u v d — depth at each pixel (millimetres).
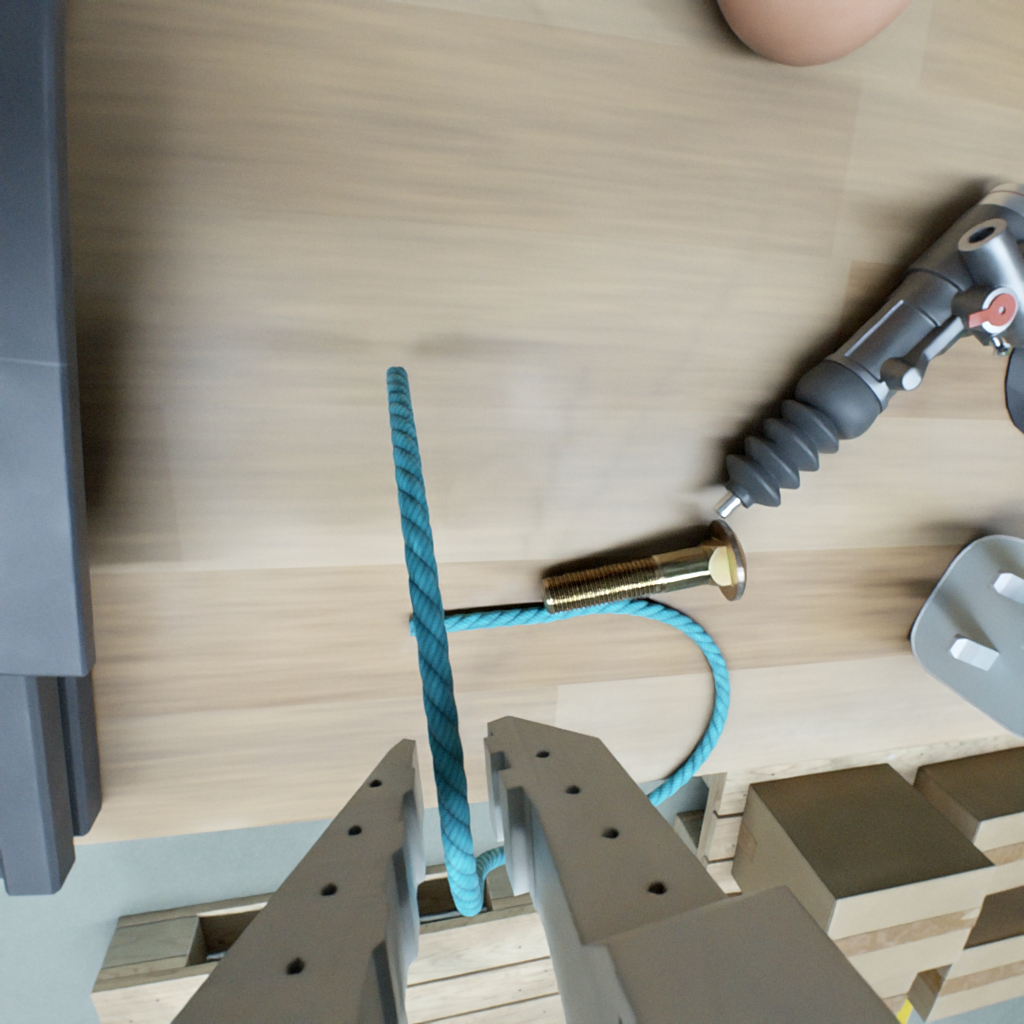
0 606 119
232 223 138
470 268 151
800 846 1031
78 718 157
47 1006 1178
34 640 123
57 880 150
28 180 98
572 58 141
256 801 189
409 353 155
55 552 118
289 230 140
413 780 93
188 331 143
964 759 1270
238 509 159
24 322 105
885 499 200
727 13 130
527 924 1167
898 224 170
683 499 185
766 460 168
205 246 138
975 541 210
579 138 147
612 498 180
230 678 173
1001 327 152
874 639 220
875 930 987
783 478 168
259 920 69
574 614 184
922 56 156
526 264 154
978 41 158
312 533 165
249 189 136
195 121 130
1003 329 153
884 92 158
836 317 176
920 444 196
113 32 122
